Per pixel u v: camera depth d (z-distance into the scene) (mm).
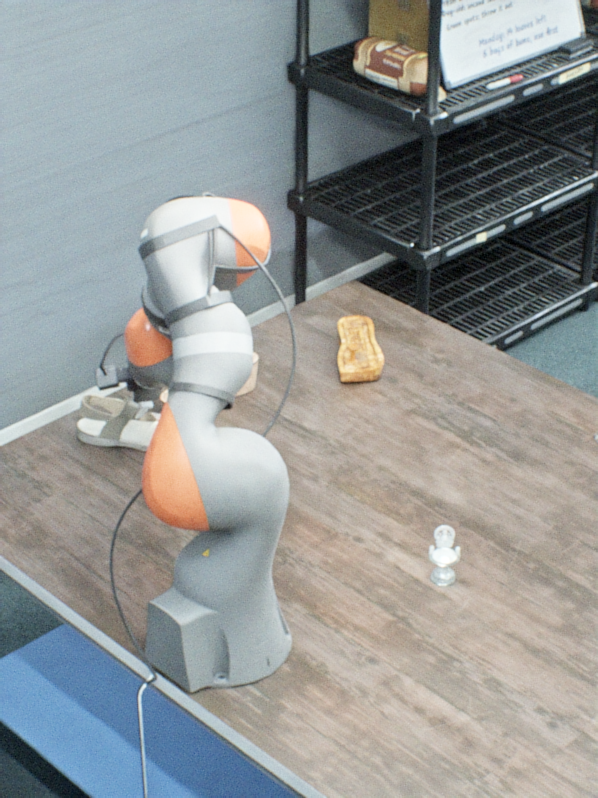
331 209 5186
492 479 3546
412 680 3019
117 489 3502
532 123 5774
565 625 3149
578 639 3115
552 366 5435
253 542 2901
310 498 3484
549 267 5807
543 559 3318
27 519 3411
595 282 5702
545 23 5162
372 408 3772
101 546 3339
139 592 3220
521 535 3384
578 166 5481
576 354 5500
